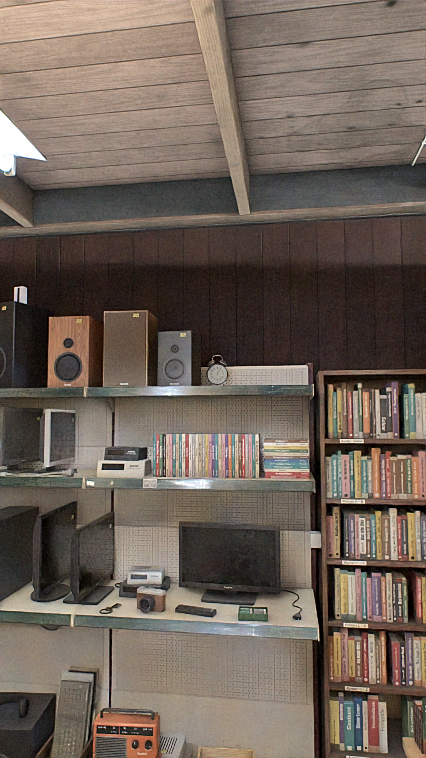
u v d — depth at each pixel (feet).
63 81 6.184
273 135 7.371
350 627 7.634
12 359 7.830
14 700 7.967
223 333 8.854
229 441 7.431
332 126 7.147
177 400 8.585
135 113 6.834
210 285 8.948
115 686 8.394
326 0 4.995
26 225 8.971
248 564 7.497
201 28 4.456
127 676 8.671
